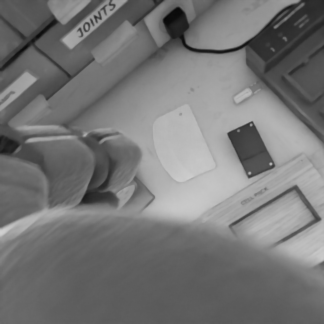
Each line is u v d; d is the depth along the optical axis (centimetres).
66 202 7.7
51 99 54.0
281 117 51.0
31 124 41.4
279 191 47.7
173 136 55.6
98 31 42.0
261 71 49.3
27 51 40.2
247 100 53.1
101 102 61.3
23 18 34.4
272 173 48.4
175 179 54.3
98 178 8.3
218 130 53.7
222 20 56.7
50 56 40.4
